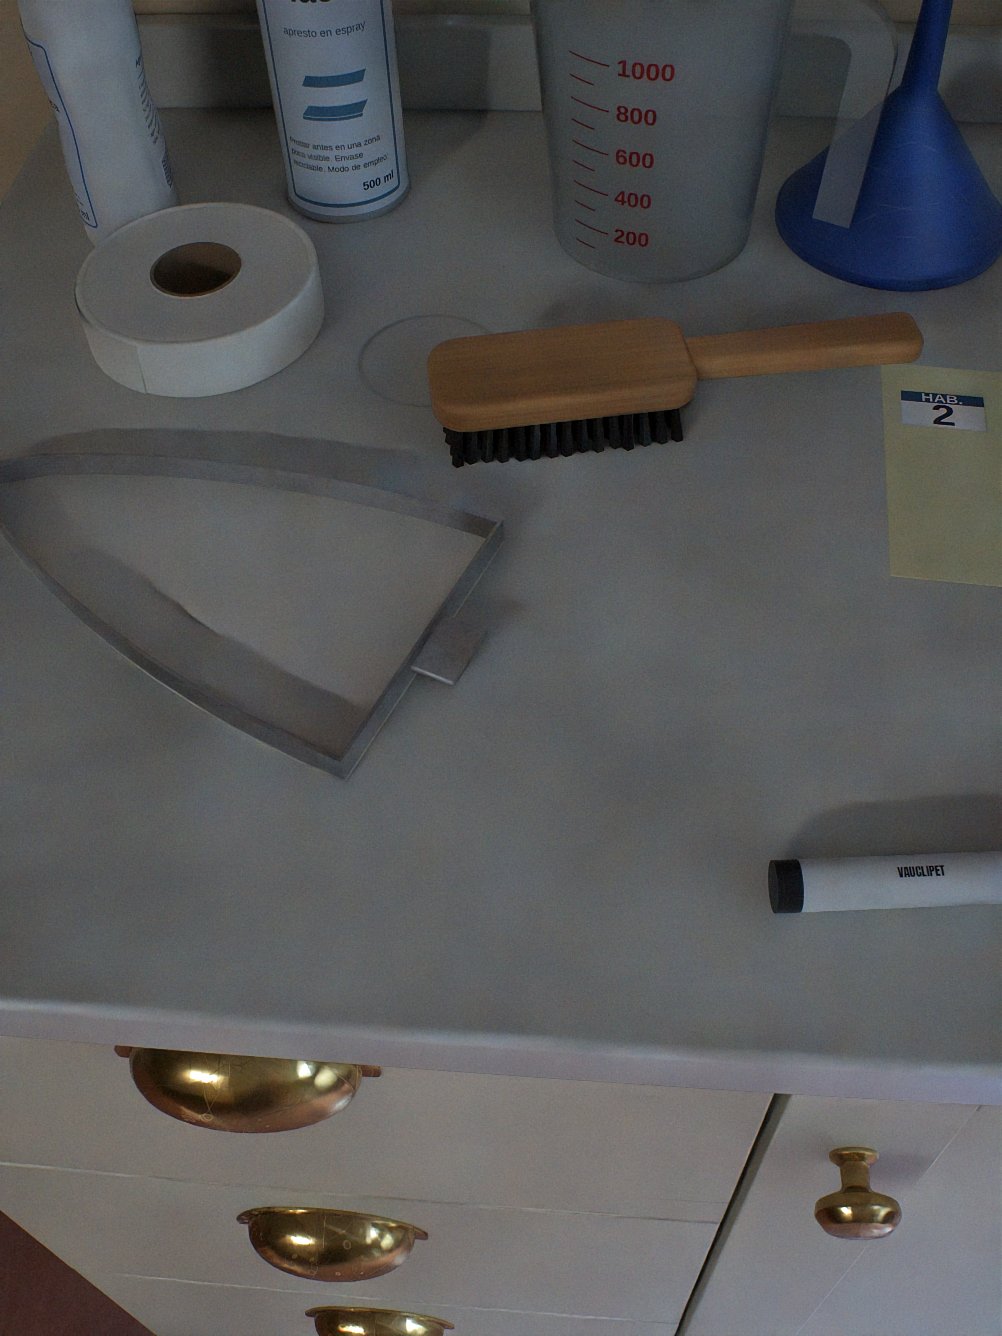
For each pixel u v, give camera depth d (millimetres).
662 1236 651
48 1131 599
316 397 582
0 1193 702
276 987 410
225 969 414
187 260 611
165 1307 923
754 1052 392
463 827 444
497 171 691
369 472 551
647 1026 398
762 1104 489
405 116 728
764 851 434
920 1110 482
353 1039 403
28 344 613
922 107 590
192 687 467
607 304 617
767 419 564
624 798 449
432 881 431
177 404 582
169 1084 473
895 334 543
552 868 433
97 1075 528
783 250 640
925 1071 388
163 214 624
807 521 526
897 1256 679
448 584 509
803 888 408
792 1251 655
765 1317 783
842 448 552
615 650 488
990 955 408
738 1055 392
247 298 580
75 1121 582
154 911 427
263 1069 467
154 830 446
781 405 569
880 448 551
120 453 544
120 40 573
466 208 670
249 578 514
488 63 705
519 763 459
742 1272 698
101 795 456
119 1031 416
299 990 409
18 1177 671
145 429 573
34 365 603
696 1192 586
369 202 659
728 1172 559
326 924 423
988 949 410
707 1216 616
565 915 422
